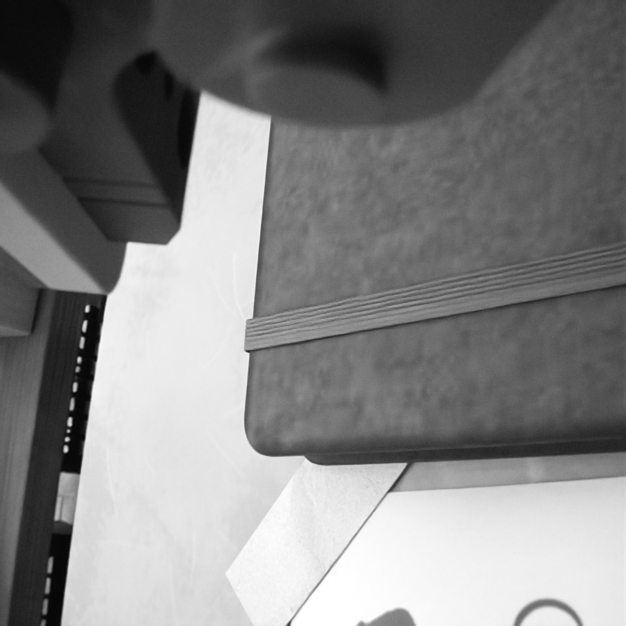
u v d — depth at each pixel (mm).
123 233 77
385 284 142
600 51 122
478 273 128
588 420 112
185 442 193
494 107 133
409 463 149
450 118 139
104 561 206
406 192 143
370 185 149
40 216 62
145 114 59
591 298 115
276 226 163
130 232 77
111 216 73
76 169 63
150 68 59
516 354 122
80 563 213
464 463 142
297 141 164
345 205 152
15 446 571
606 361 112
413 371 134
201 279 201
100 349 226
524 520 131
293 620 160
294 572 162
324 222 155
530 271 122
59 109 53
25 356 585
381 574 148
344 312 146
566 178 122
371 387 139
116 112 53
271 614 163
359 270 146
